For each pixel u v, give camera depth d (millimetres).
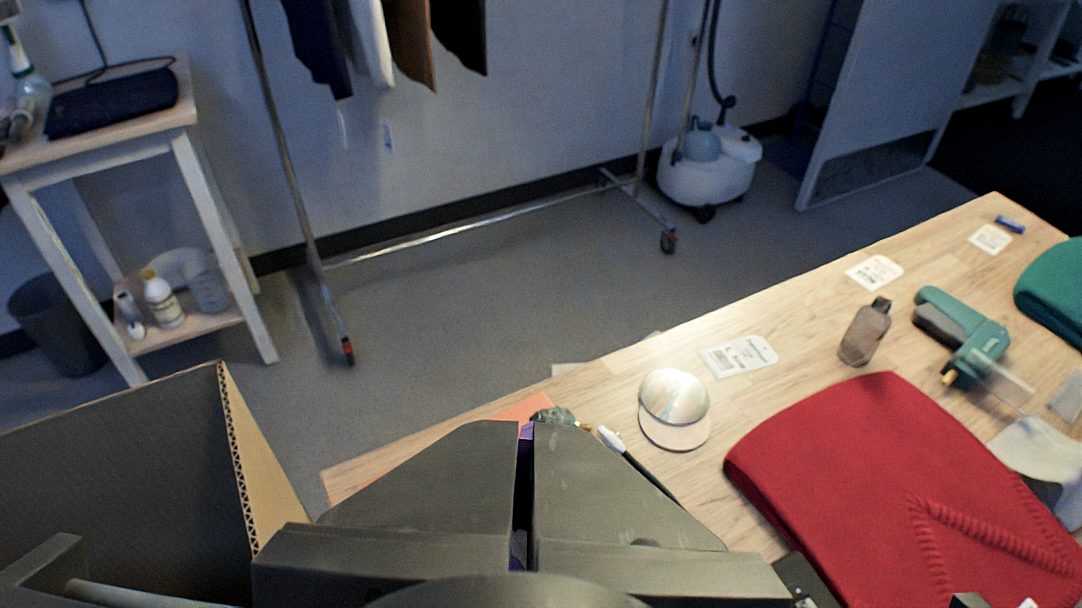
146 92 1247
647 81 2423
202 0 1484
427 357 1849
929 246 839
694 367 656
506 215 2075
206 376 389
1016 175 2860
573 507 110
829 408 589
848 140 2324
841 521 497
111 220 1724
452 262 2204
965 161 2939
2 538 380
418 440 578
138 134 1189
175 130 1255
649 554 83
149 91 1251
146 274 1503
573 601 57
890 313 728
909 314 727
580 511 108
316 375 1785
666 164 2412
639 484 123
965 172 2847
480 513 105
